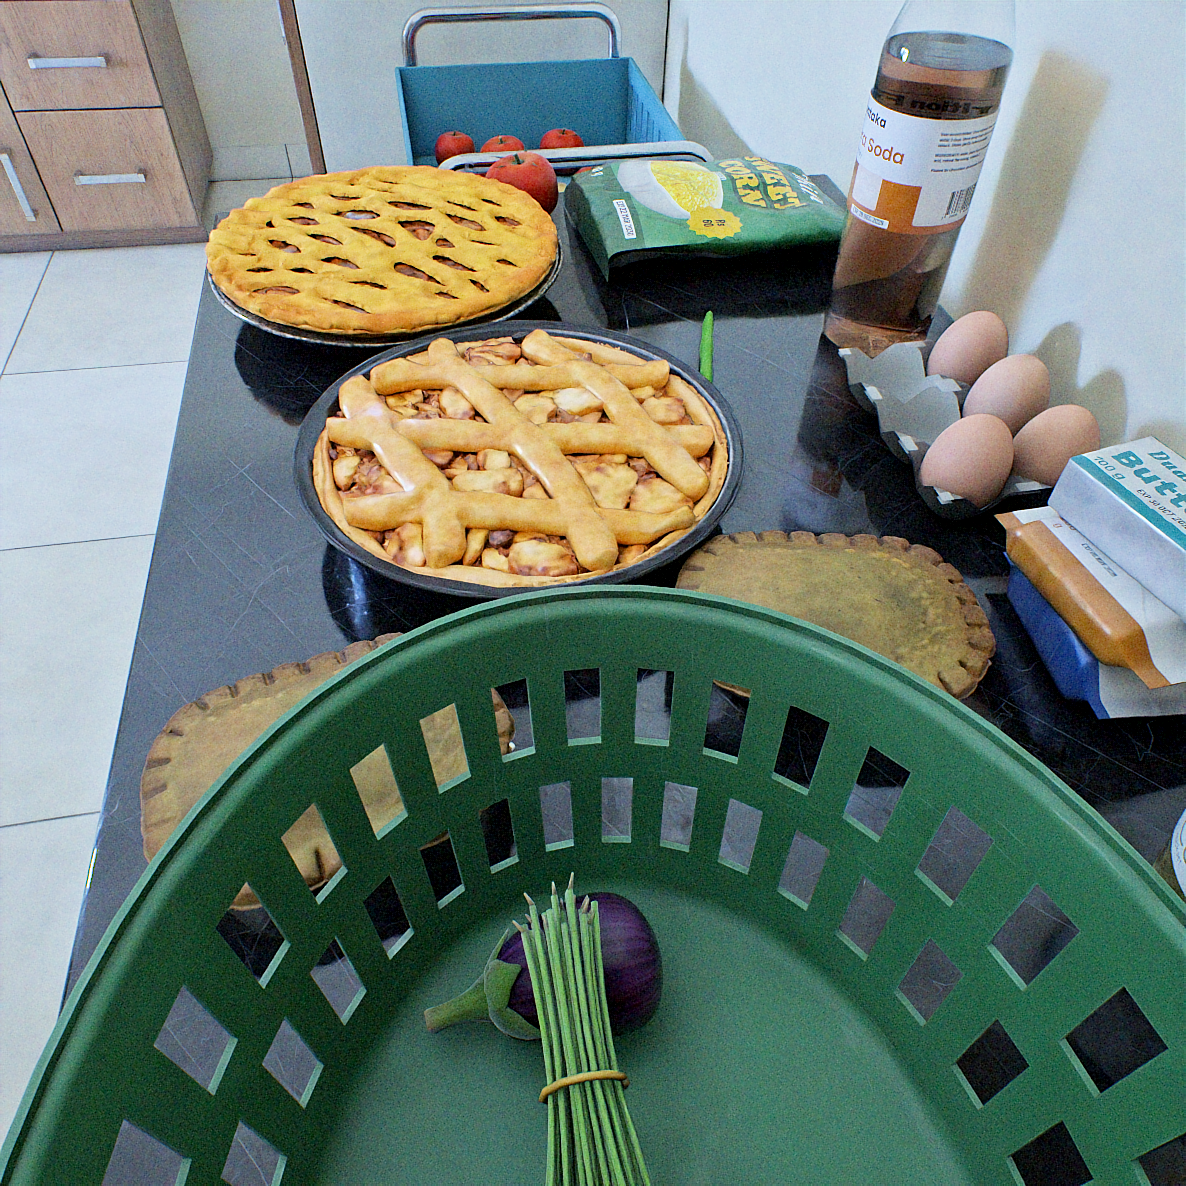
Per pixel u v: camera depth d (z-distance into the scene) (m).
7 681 1.522
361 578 0.484
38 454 1.928
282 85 2.710
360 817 0.290
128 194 2.407
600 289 0.697
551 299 0.686
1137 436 0.519
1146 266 0.499
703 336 0.637
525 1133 0.306
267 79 2.693
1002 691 0.438
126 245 2.551
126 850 0.376
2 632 1.594
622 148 0.864
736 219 0.697
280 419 0.578
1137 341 0.511
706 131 1.177
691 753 0.326
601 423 0.505
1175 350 0.486
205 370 0.614
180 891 0.235
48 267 2.466
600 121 1.262
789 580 0.425
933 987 0.343
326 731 0.270
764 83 0.976
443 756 0.364
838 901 0.323
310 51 1.226
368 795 0.351
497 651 0.297
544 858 0.351
